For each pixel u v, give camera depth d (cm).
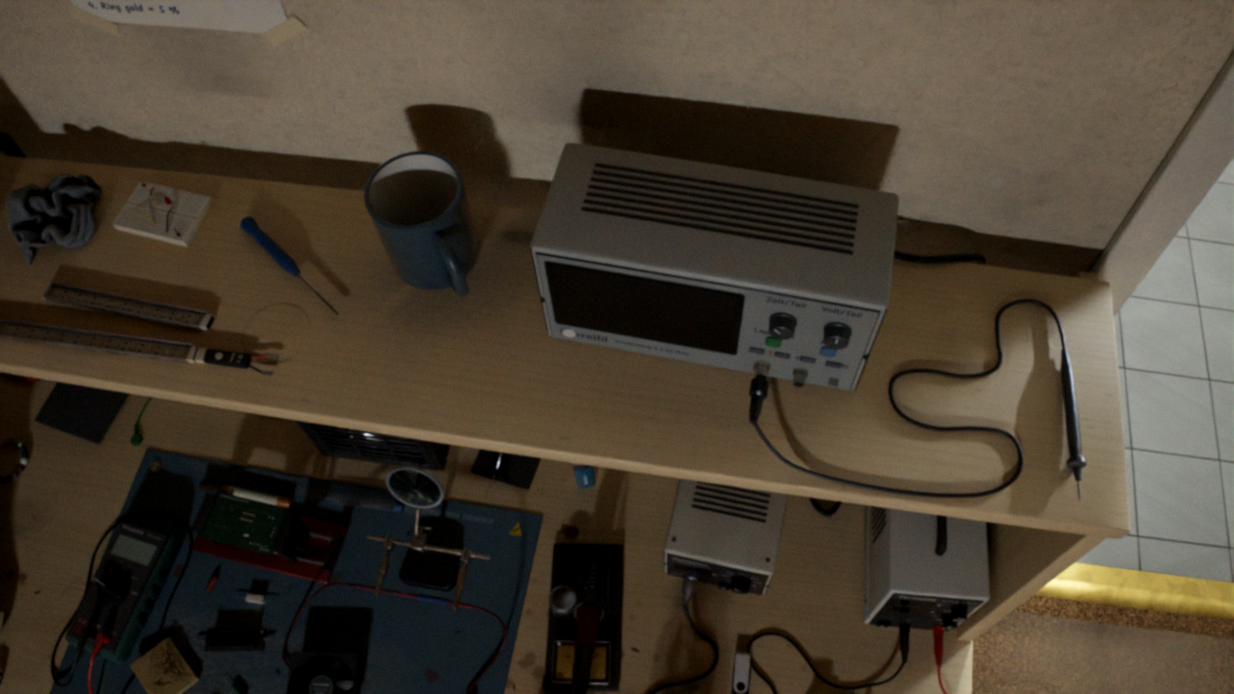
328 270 84.4
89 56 84.5
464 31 74.9
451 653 108.7
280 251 84.1
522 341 80.1
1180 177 72.7
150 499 119.1
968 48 67.6
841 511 115.6
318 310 82.4
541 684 106.9
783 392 76.9
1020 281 81.3
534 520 116.2
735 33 70.5
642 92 77.7
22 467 121.2
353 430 112.2
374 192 77.7
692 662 107.5
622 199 69.9
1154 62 65.1
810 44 70.1
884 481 72.9
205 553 114.9
